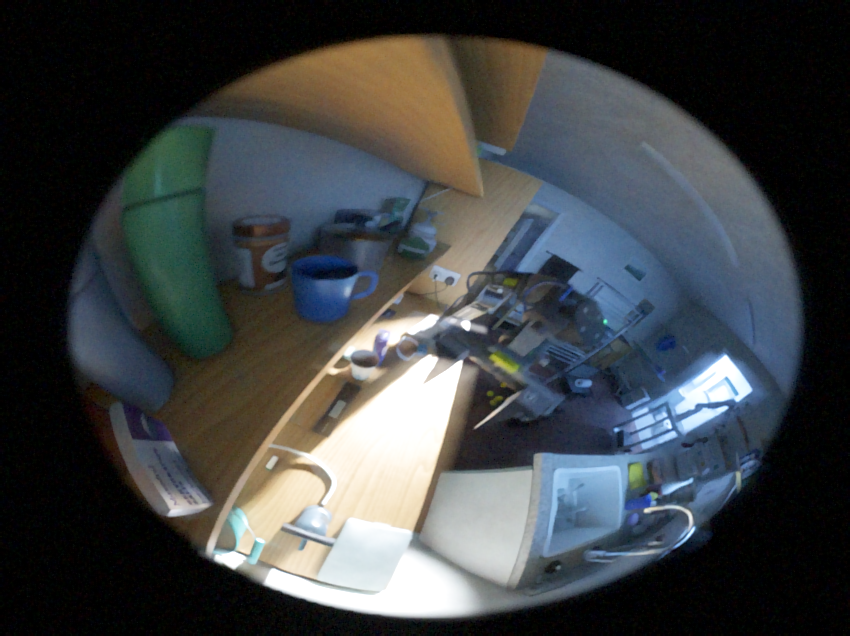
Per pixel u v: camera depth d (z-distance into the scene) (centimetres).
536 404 19.7
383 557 14.1
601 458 50.5
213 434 8.3
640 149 26.0
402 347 74.7
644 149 24.2
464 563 20.9
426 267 51.8
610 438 163.9
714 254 51.1
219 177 9.3
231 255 20.4
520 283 32.3
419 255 52.8
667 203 54.8
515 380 22.6
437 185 69.3
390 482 34.5
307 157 18.6
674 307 205.1
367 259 34.1
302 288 19.0
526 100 13.2
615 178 71.9
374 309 29.8
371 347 69.2
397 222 45.9
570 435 156.1
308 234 35.2
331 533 17.1
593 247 199.0
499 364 23.1
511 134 34.1
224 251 18.7
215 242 16.1
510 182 62.1
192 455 5.5
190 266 7.7
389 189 50.5
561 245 211.0
